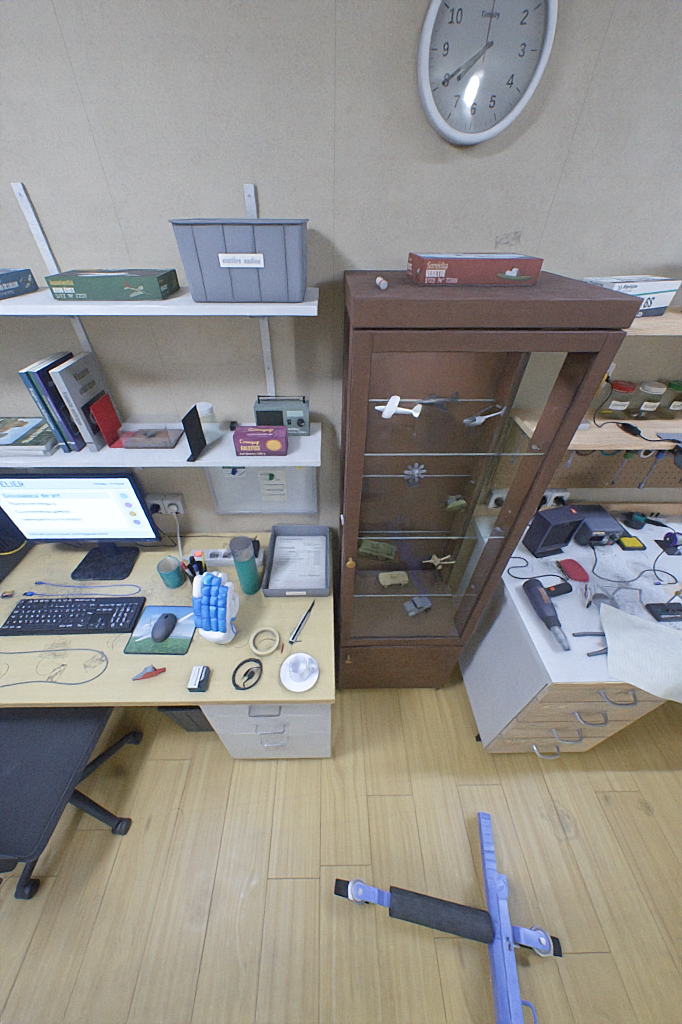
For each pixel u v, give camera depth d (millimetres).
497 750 1434
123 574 1327
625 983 1083
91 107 723
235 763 1509
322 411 1171
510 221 852
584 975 1093
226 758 1523
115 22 655
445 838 1332
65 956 1117
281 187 807
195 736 1586
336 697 1716
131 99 717
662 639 1031
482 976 1091
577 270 919
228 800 1415
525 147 769
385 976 1090
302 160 778
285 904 1203
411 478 1216
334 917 1181
